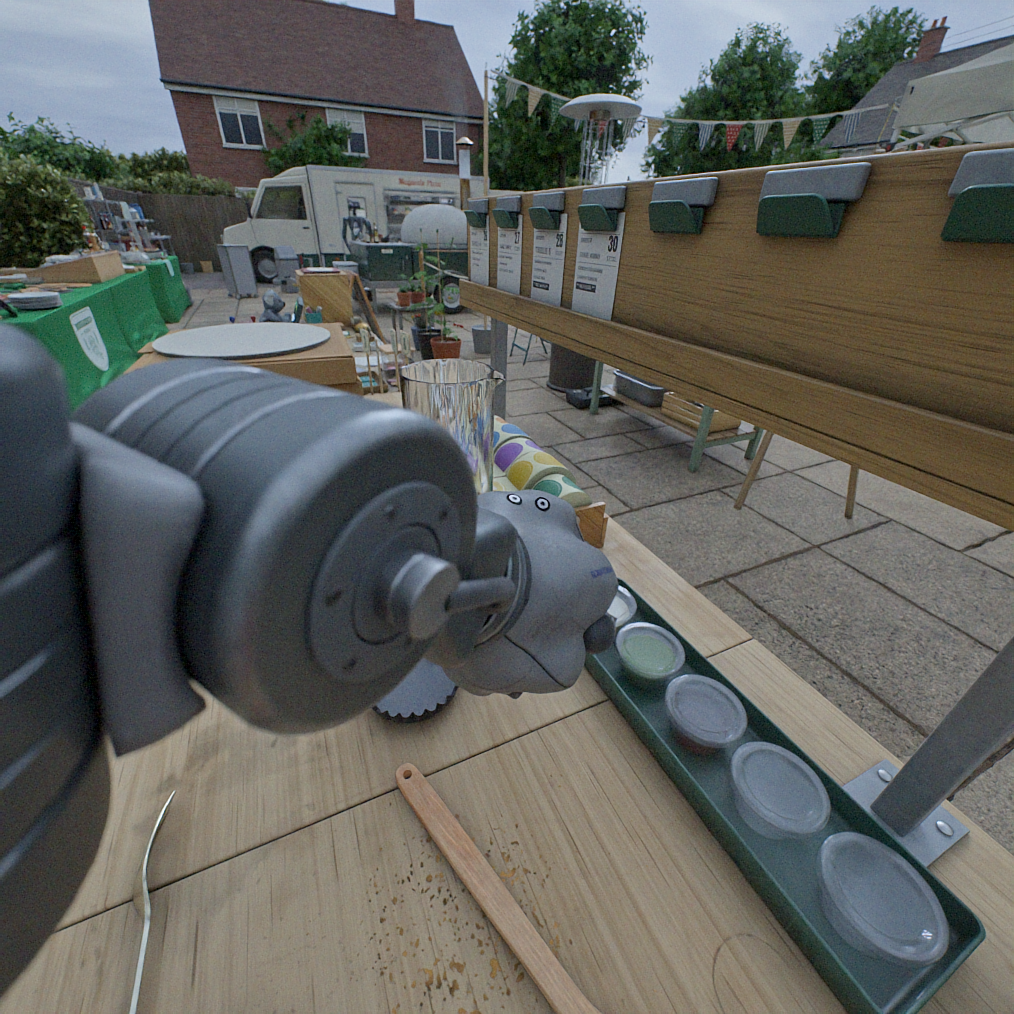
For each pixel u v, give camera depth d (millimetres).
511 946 277
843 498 2586
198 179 12756
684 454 3052
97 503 59
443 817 337
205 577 67
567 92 15008
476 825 343
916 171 245
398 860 323
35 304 2935
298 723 83
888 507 2509
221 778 368
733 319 360
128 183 12206
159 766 375
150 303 5323
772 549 2154
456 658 142
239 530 66
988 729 277
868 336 280
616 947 286
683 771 354
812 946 276
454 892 308
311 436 73
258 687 72
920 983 270
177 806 350
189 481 69
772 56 22223
